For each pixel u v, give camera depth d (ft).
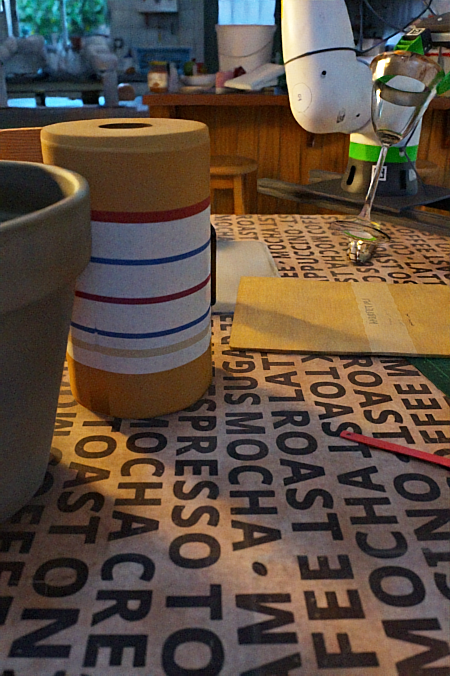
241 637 1.036
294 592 1.131
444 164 8.674
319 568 1.185
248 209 8.494
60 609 1.088
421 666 0.978
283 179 8.733
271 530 1.282
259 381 1.865
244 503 1.360
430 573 1.171
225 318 2.301
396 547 1.236
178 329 1.590
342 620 1.069
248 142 8.483
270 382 1.859
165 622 1.065
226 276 2.695
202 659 0.994
